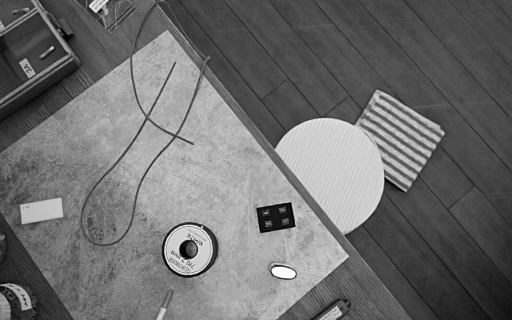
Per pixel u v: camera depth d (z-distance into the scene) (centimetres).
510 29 171.5
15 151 70.9
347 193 126.9
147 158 70.7
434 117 165.2
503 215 158.9
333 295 67.3
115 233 68.6
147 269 67.7
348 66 168.7
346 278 67.7
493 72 168.4
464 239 157.3
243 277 67.6
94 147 71.0
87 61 73.7
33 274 67.7
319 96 166.5
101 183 70.0
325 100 166.2
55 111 72.2
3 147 71.1
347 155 128.8
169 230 68.8
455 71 168.4
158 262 67.9
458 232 157.7
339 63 168.9
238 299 67.0
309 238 68.6
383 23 171.8
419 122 162.1
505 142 163.6
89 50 74.1
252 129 71.8
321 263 68.0
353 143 129.3
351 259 68.2
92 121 71.8
